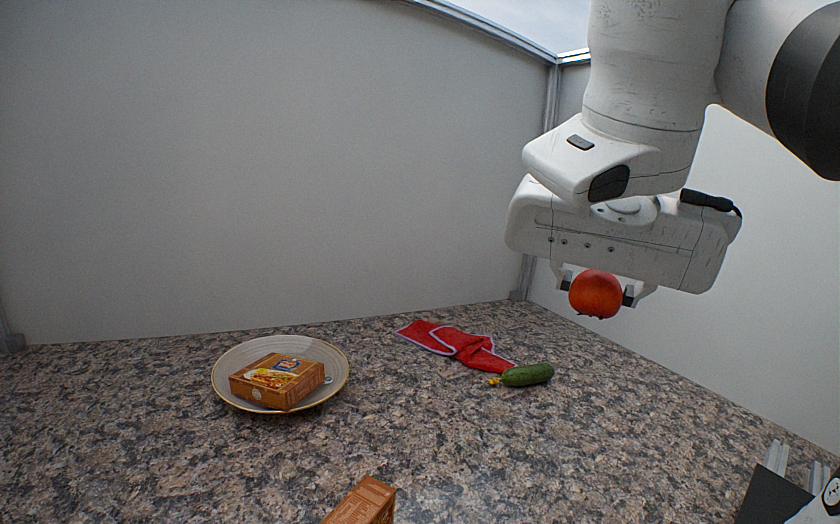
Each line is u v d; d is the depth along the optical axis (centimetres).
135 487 31.3
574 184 17.7
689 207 21.1
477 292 119.9
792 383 50.3
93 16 40.5
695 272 22.8
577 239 27.0
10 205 41.7
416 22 79.1
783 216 52.8
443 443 52.5
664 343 82.2
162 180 61.1
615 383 73.6
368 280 96.2
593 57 17.3
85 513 24.4
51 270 50.8
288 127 72.6
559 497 41.6
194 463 38.8
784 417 50.9
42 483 24.6
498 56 95.2
